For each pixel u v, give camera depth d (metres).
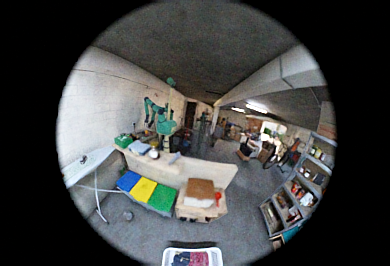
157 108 1.120
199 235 0.468
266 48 0.241
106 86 0.471
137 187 0.634
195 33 0.325
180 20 0.171
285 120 2.470
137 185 0.658
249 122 6.276
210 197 0.443
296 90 0.440
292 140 2.261
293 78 0.206
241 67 0.722
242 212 0.773
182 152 2.460
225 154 2.770
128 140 0.622
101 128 0.566
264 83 0.548
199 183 0.562
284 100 0.947
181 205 0.496
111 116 0.710
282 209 0.350
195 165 0.651
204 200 0.445
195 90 2.670
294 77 0.190
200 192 0.479
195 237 0.436
